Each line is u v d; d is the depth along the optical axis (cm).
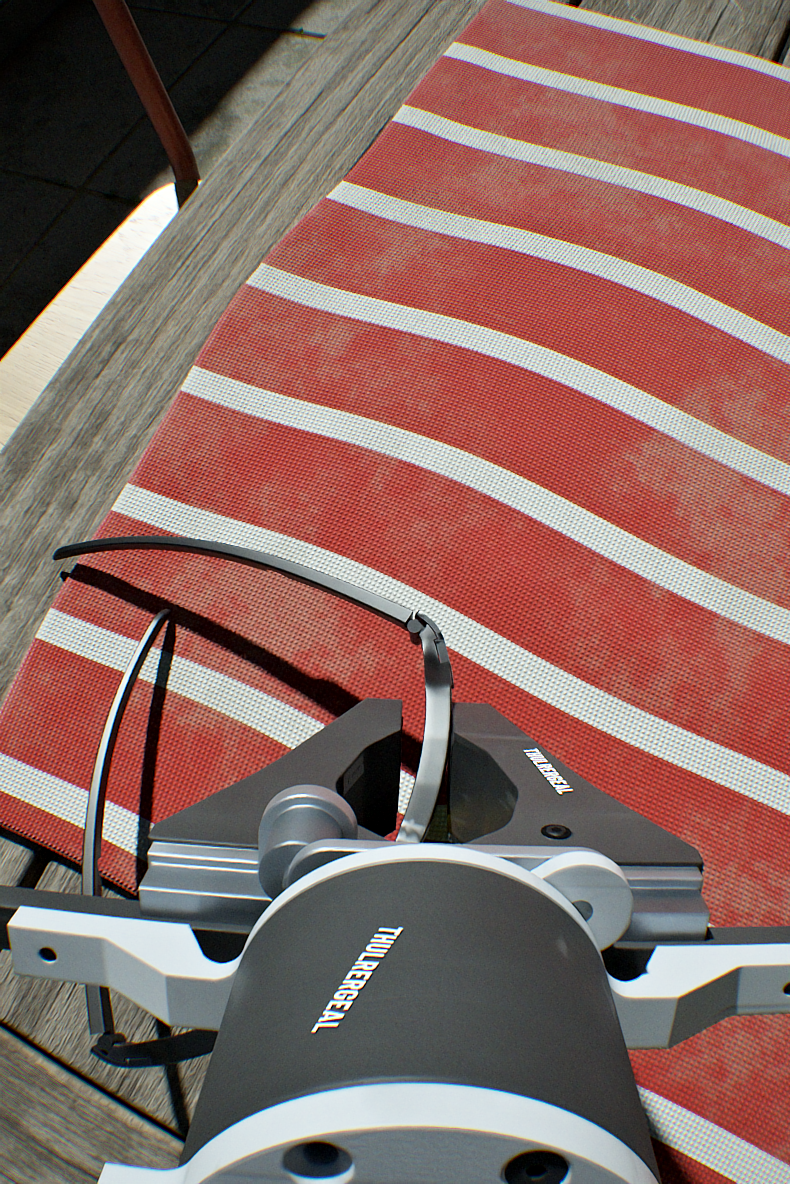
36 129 147.0
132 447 33.0
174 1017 13.7
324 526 31.0
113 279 72.9
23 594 31.2
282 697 29.0
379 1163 8.1
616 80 37.9
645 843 16.6
